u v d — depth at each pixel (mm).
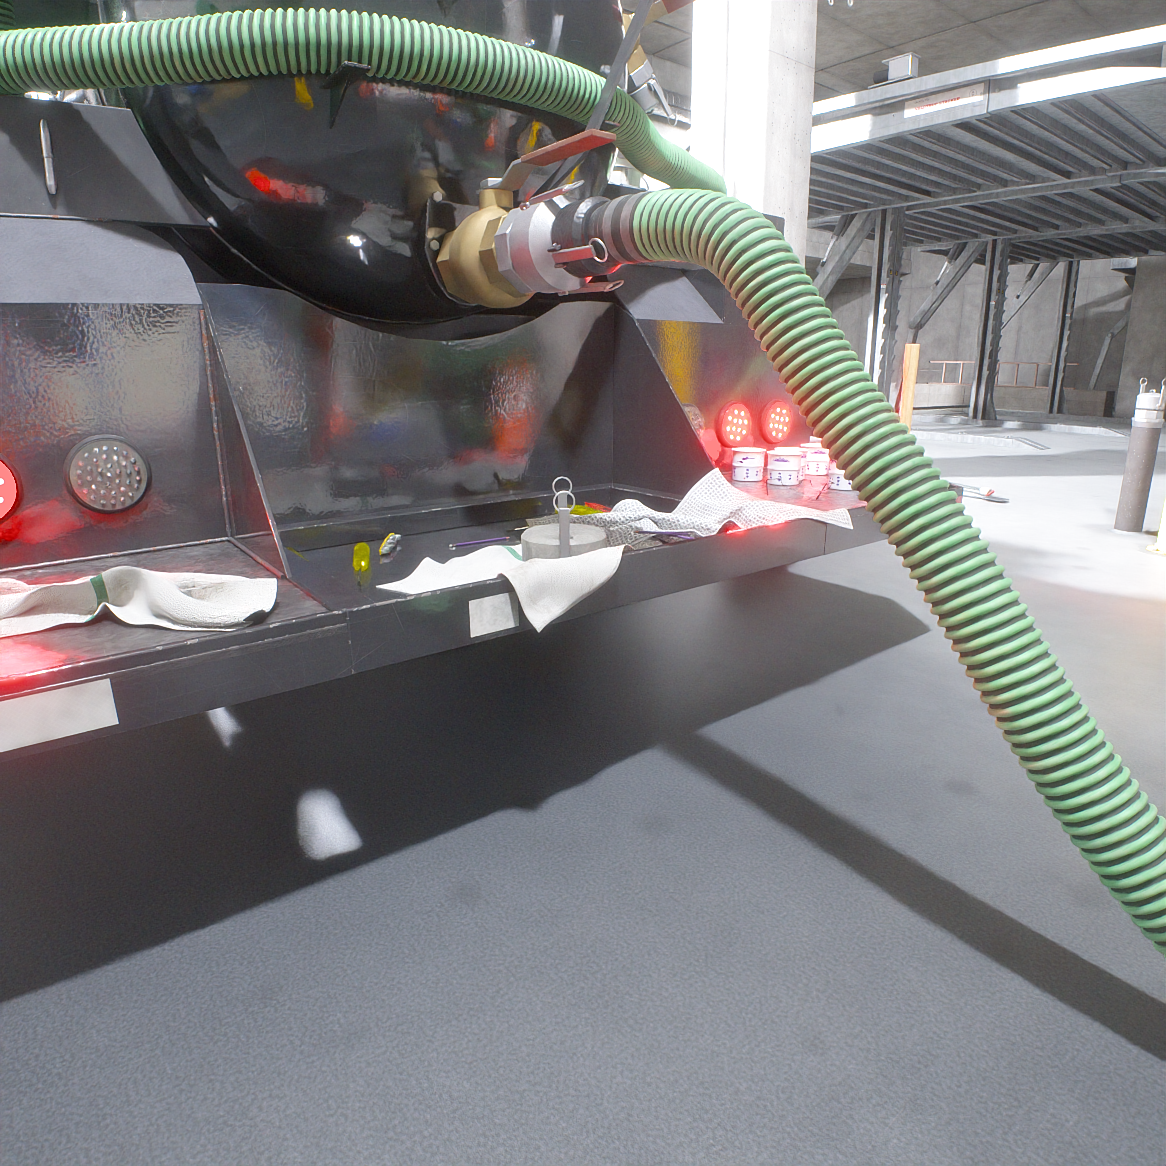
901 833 1139
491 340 1591
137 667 736
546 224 1104
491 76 1187
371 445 1482
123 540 1185
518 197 1420
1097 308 13302
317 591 981
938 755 1369
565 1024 807
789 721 1512
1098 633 1988
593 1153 664
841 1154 657
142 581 870
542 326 1660
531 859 1090
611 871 1063
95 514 1152
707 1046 777
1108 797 714
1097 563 2713
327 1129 683
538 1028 801
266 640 812
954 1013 807
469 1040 786
